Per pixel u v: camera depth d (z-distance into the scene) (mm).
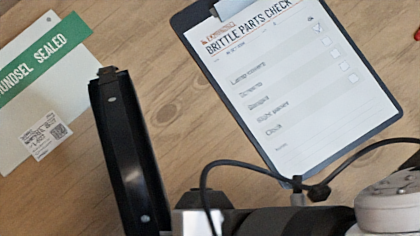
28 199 993
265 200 990
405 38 1022
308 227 454
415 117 1005
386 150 999
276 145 997
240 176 995
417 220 389
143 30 1026
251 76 1011
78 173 997
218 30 1021
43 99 1000
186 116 1008
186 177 996
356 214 426
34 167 999
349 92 1007
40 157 987
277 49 1016
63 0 1033
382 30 1024
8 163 988
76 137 1005
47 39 1011
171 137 1004
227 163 441
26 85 1002
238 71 1012
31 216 989
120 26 1027
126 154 580
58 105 999
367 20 1026
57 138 991
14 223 988
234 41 1018
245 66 1013
